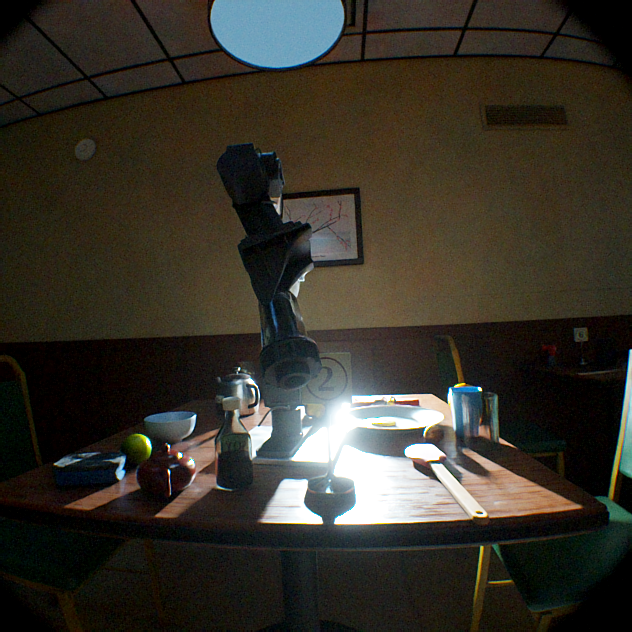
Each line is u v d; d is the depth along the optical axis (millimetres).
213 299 2205
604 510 370
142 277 2266
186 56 2068
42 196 2400
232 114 2273
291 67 1128
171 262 2251
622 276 1939
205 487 531
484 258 2042
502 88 2090
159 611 1049
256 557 1475
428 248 2081
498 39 1950
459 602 1105
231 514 443
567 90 2041
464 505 414
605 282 1950
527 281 2005
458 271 2054
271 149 2226
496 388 1982
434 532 392
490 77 2102
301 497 488
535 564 652
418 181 2112
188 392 2176
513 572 660
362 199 2143
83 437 2239
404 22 1867
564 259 1988
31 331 2339
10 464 981
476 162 2081
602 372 1419
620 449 882
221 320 2190
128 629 1012
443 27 1891
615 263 1949
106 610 1096
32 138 2451
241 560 1454
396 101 2159
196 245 2239
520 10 1689
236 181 459
